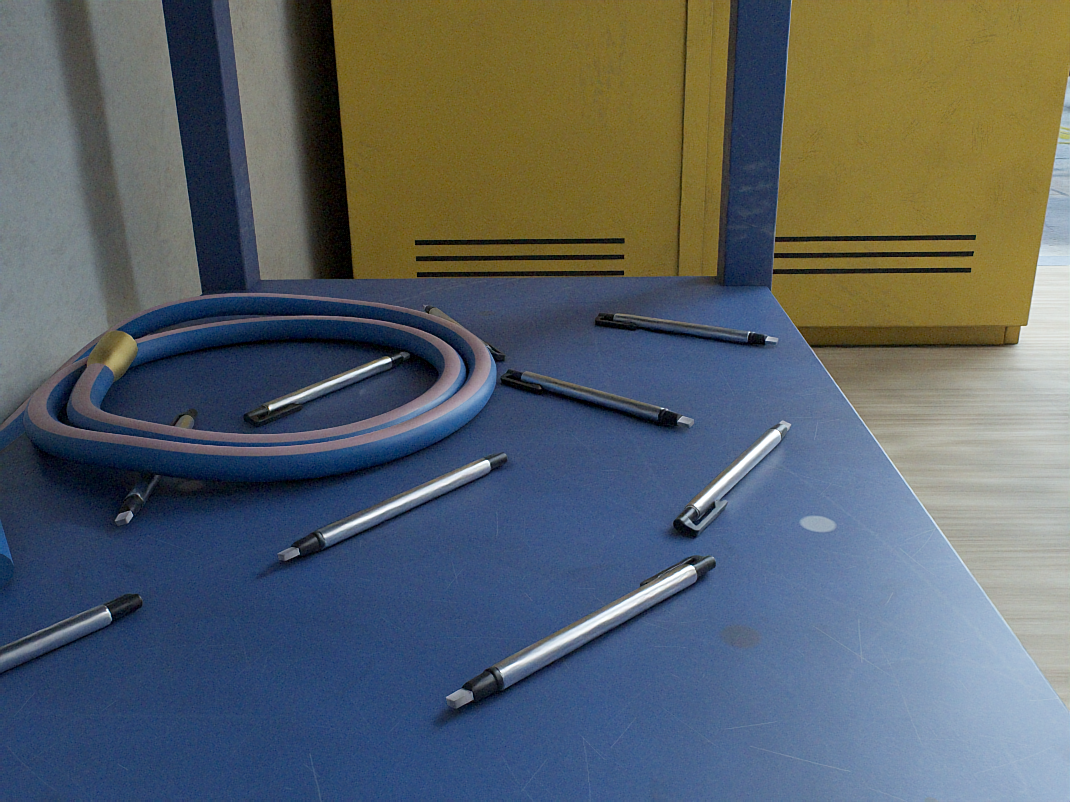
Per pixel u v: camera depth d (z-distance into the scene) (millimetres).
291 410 525
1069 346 1281
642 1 1140
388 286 766
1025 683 309
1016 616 722
